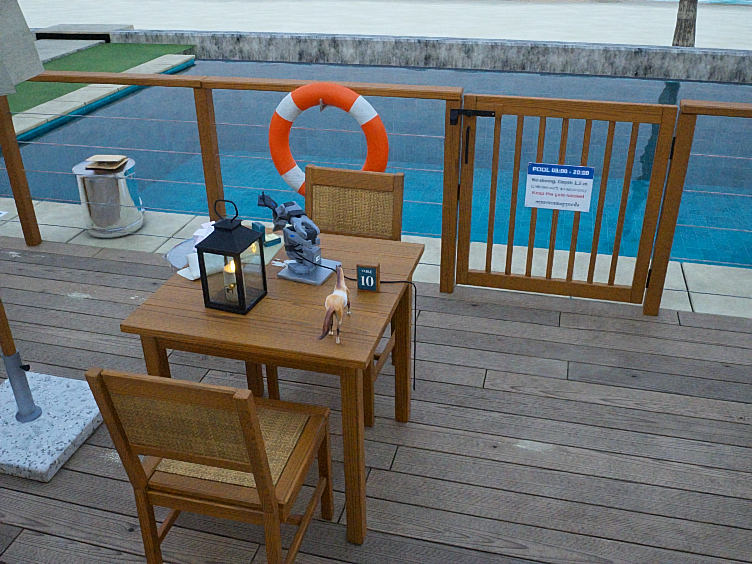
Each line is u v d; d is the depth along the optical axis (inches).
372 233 115.17
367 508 96.39
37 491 99.63
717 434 108.15
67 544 91.29
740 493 97.32
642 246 133.38
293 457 79.52
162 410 67.43
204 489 75.32
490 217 138.87
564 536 91.53
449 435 109.20
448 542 91.06
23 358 128.92
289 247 91.95
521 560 88.34
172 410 67.05
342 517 95.04
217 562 88.72
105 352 130.40
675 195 126.83
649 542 90.32
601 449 105.81
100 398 67.32
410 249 98.52
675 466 102.30
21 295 149.64
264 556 89.49
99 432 110.74
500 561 88.28
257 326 81.53
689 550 89.01
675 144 122.84
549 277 141.59
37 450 103.38
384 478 101.34
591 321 137.43
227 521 94.63
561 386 119.54
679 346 129.38
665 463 102.89
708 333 133.01
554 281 141.37
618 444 106.69
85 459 105.38
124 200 171.63
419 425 111.37
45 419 109.60
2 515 95.66
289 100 132.12
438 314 140.56
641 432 109.13
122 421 70.16
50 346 132.32
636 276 136.43
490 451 105.91
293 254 92.18
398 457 105.10
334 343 78.24
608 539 91.24
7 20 87.80
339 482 100.77
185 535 92.57
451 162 134.66
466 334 134.07
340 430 110.60
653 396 116.69
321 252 98.10
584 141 127.52
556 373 122.79
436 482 100.49
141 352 130.23
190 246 131.87
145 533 78.70
